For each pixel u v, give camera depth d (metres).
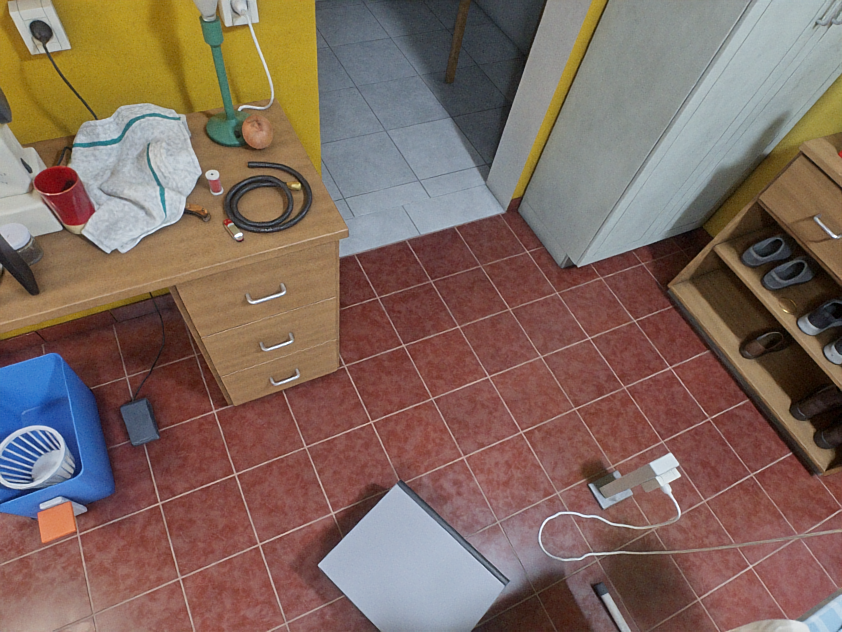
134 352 1.725
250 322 1.244
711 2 1.204
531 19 2.689
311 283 1.208
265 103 1.236
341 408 1.706
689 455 1.757
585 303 2.027
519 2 2.724
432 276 2.010
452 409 1.746
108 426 1.596
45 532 1.289
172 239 1.011
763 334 1.943
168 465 1.559
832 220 1.406
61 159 1.052
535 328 1.943
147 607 1.373
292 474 1.585
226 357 1.332
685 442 1.779
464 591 1.319
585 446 1.732
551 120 1.826
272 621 1.389
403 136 2.391
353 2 2.908
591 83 1.620
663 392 1.867
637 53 1.434
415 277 1.998
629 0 1.398
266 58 1.202
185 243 1.009
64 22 0.972
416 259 2.042
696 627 1.492
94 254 0.975
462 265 2.052
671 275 2.149
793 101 1.575
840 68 1.515
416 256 2.052
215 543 1.468
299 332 1.381
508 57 2.803
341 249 2.027
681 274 1.954
